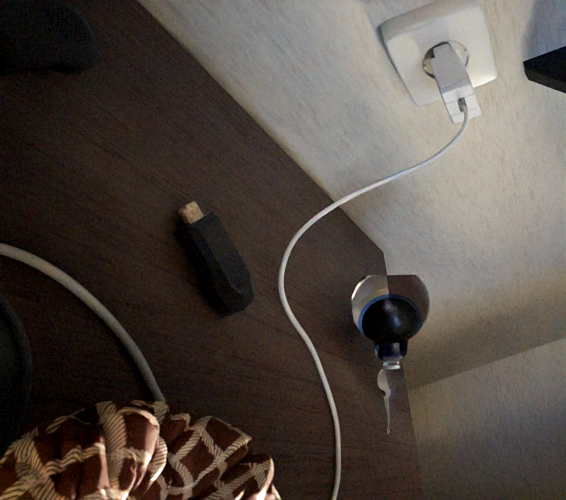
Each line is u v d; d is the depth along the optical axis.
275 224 0.352
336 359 0.371
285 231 0.364
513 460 1.200
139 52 0.267
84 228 0.191
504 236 0.717
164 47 0.293
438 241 0.674
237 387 0.247
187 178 0.269
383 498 0.364
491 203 0.627
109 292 0.192
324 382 0.334
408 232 0.631
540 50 0.430
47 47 0.191
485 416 1.272
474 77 0.404
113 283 0.196
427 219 0.617
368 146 0.473
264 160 0.372
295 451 0.276
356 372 0.399
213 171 0.297
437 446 1.259
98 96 0.225
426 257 0.705
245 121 0.364
